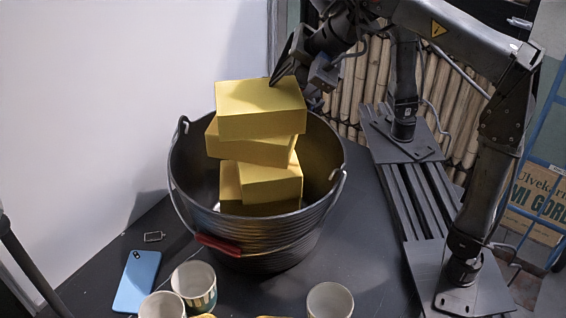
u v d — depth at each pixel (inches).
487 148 22.26
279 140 28.18
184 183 32.51
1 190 24.27
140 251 33.89
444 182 38.46
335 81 25.25
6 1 20.22
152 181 36.89
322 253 34.41
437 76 71.10
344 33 24.89
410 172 39.47
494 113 20.39
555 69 60.51
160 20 30.54
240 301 30.99
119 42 28.19
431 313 28.08
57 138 26.77
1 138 23.11
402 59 35.66
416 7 20.99
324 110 90.14
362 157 43.50
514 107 19.50
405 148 41.19
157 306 27.86
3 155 23.62
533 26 59.25
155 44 31.10
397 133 41.61
